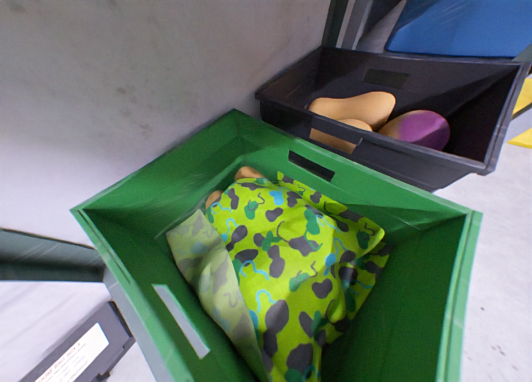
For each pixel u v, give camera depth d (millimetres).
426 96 432
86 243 298
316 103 500
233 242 300
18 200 218
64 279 270
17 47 172
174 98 281
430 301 169
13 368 336
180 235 350
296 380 208
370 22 778
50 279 256
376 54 437
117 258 191
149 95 254
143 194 283
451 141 364
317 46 539
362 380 191
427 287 181
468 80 386
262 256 248
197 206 390
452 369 136
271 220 287
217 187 418
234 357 218
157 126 282
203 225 355
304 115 332
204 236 343
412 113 360
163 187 305
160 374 250
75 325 378
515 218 467
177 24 242
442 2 495
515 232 448
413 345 160
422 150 254
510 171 543
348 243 273
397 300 207
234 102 383
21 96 184
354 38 559
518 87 313
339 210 326
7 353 313
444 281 169
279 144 317
